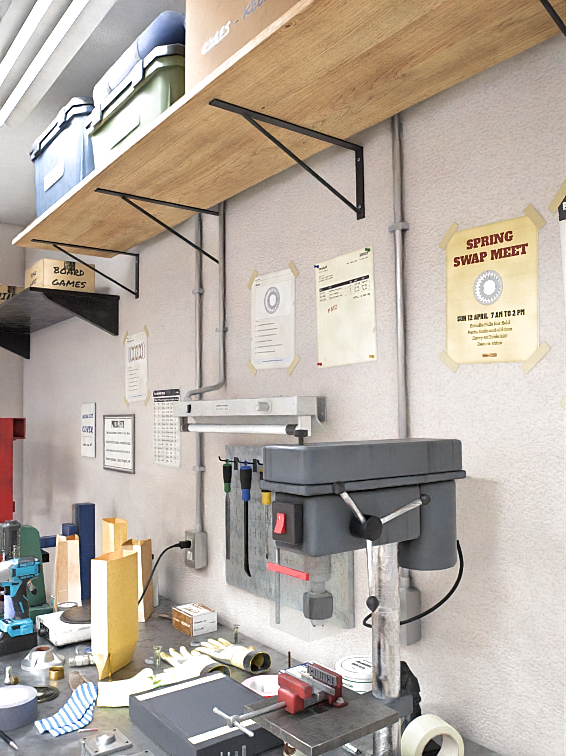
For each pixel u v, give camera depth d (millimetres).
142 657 1759
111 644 1615
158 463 2439
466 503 1322
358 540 1002
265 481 1013
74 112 2026
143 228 2269
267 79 1261
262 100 1347
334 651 1631
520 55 1240
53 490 3440
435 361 1396
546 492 1180
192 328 2257
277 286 1861
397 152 1475
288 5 1153
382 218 1533
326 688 1008
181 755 1201
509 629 1233
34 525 3708
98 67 2174
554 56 1181
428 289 1416
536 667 1184
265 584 1844
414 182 1455
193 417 2030
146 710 1323
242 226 2018
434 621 1379
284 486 972
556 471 1166
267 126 1472
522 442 1223
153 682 1569
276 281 1865
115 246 2505
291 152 1463
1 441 2961
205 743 1181
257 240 1950
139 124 1656
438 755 1178
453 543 1130
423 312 1426
